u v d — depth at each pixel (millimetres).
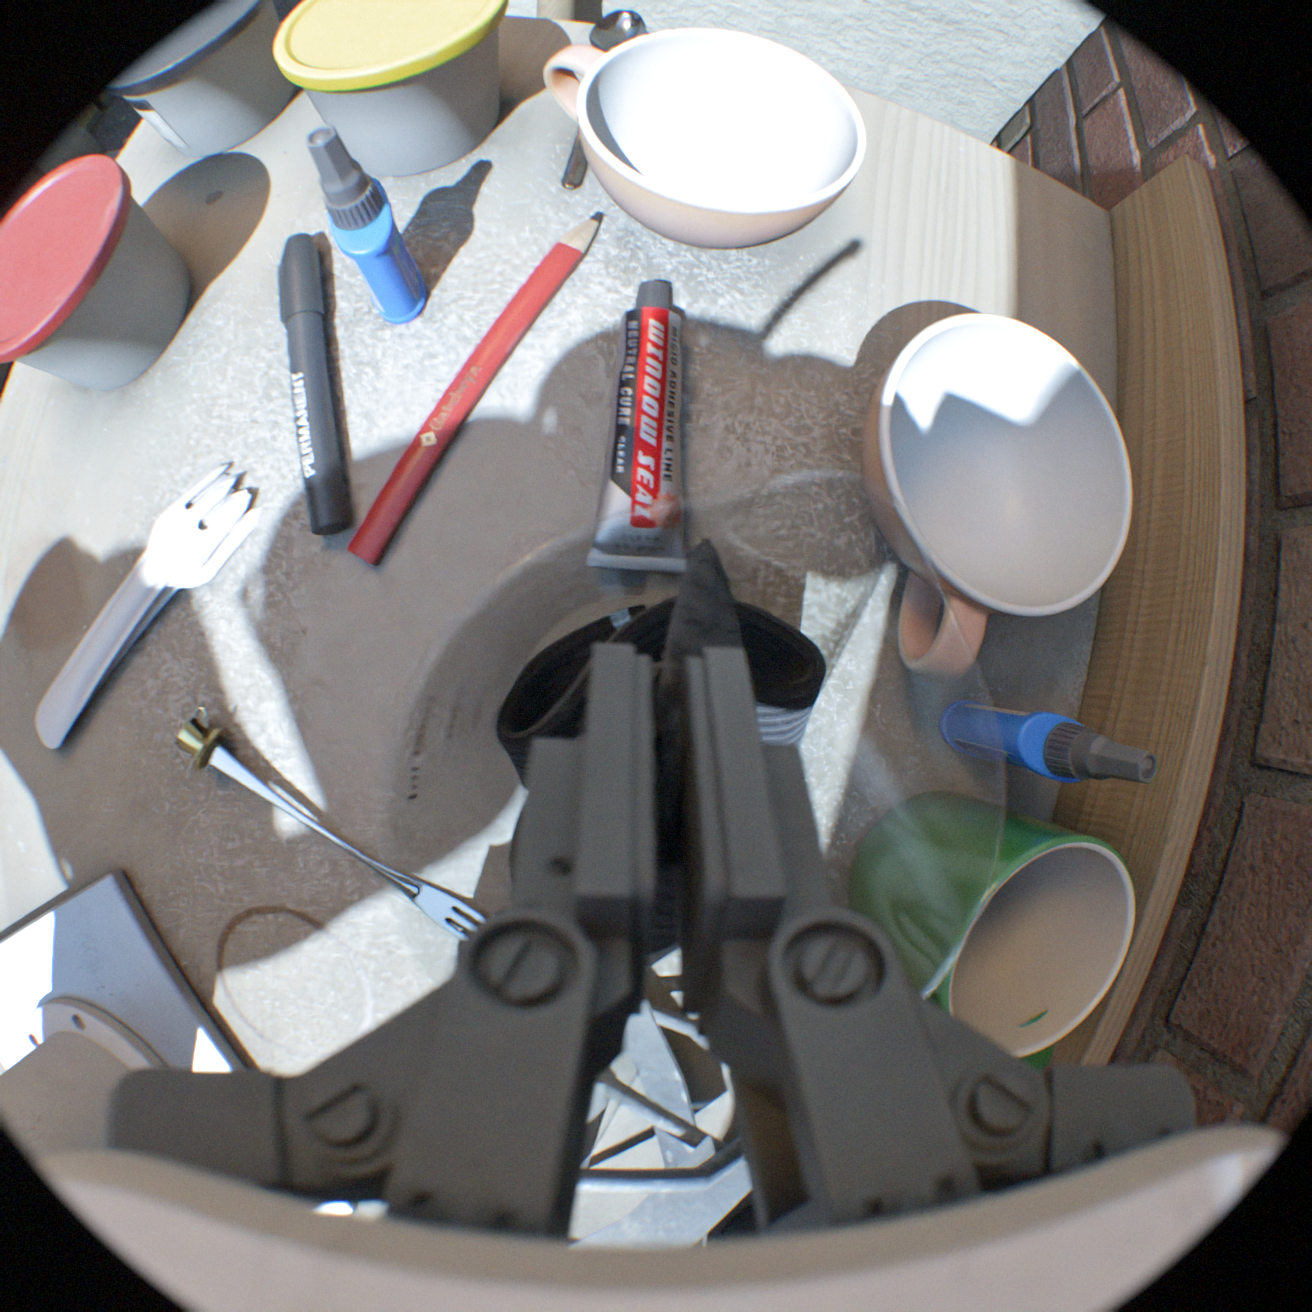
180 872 252
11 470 236
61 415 239
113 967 237
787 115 231
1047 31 338
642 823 68
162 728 250
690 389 265
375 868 256
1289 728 186
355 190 171
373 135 213
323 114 201
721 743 76
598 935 64
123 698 247
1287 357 191
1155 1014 216
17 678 241
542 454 261
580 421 262
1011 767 282
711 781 73
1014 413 251
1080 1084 51
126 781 249
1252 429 221
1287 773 185
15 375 234
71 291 160
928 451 266
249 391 249
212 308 245
